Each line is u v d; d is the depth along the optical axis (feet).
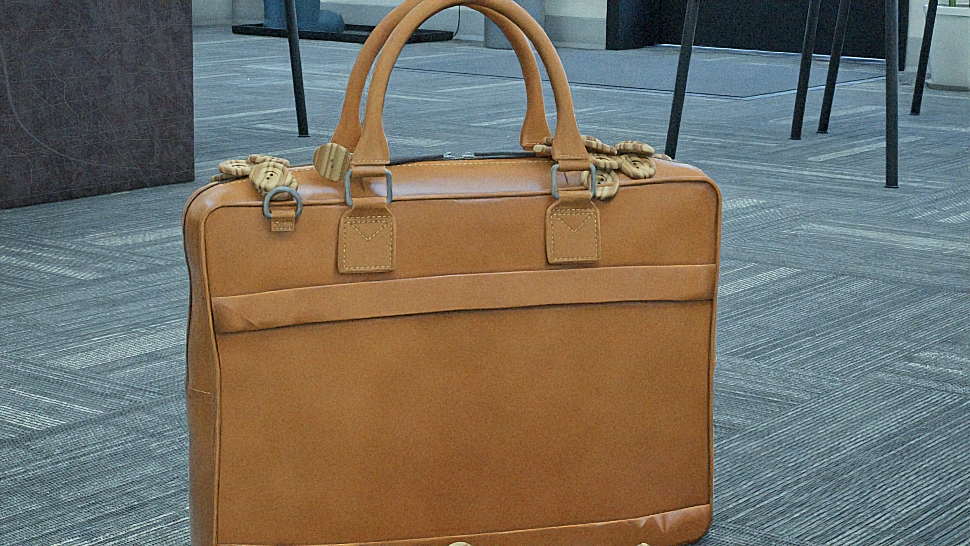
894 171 10.997
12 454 5.602
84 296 7.778
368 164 4.452
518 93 15.905
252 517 4.531
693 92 16.003
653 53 20.123
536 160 4.691
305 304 4.466
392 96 15.530
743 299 7.907
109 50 10.261
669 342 4.767
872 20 19.411
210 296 4.421
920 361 6.890
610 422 4.752
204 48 19.931
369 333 4.527
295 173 4.506
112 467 5.491
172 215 9.734
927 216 10.042
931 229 9.649
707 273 4.770
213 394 4.477
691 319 4.781
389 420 4.578
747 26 20.284
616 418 4.755
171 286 7.999
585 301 4.665
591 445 4.749
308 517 4.565
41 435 5.801
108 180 10.374
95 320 7.351
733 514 5.155
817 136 13.337
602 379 4.724
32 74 9.866
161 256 8.647
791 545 4.915
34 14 9.826
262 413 4.492
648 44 20.877
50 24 9.918
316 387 4.513
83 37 10.106
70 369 6.599
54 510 5.105
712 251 4.776
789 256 8.868
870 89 16.673
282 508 4.543
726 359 6.878
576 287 4.657
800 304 7.826
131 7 10.347
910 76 17.952
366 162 4.450
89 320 7.349
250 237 4.419
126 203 10.083
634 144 4.708
